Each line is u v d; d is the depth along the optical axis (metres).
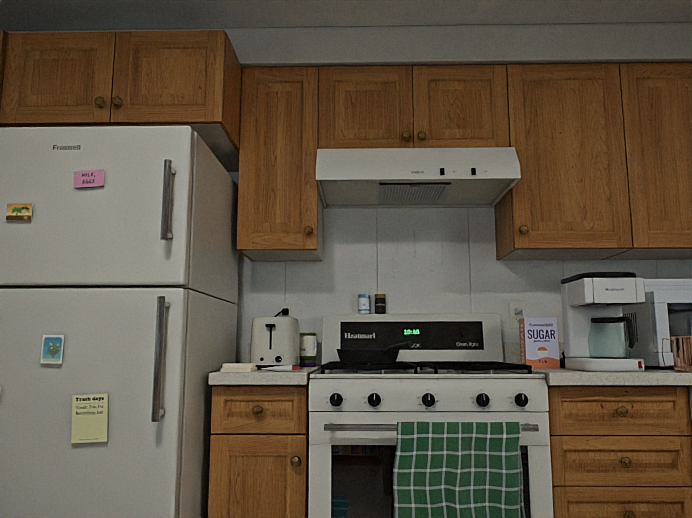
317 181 2.137
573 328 2.044
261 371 1.913
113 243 1.674
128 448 1.585
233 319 2.287
